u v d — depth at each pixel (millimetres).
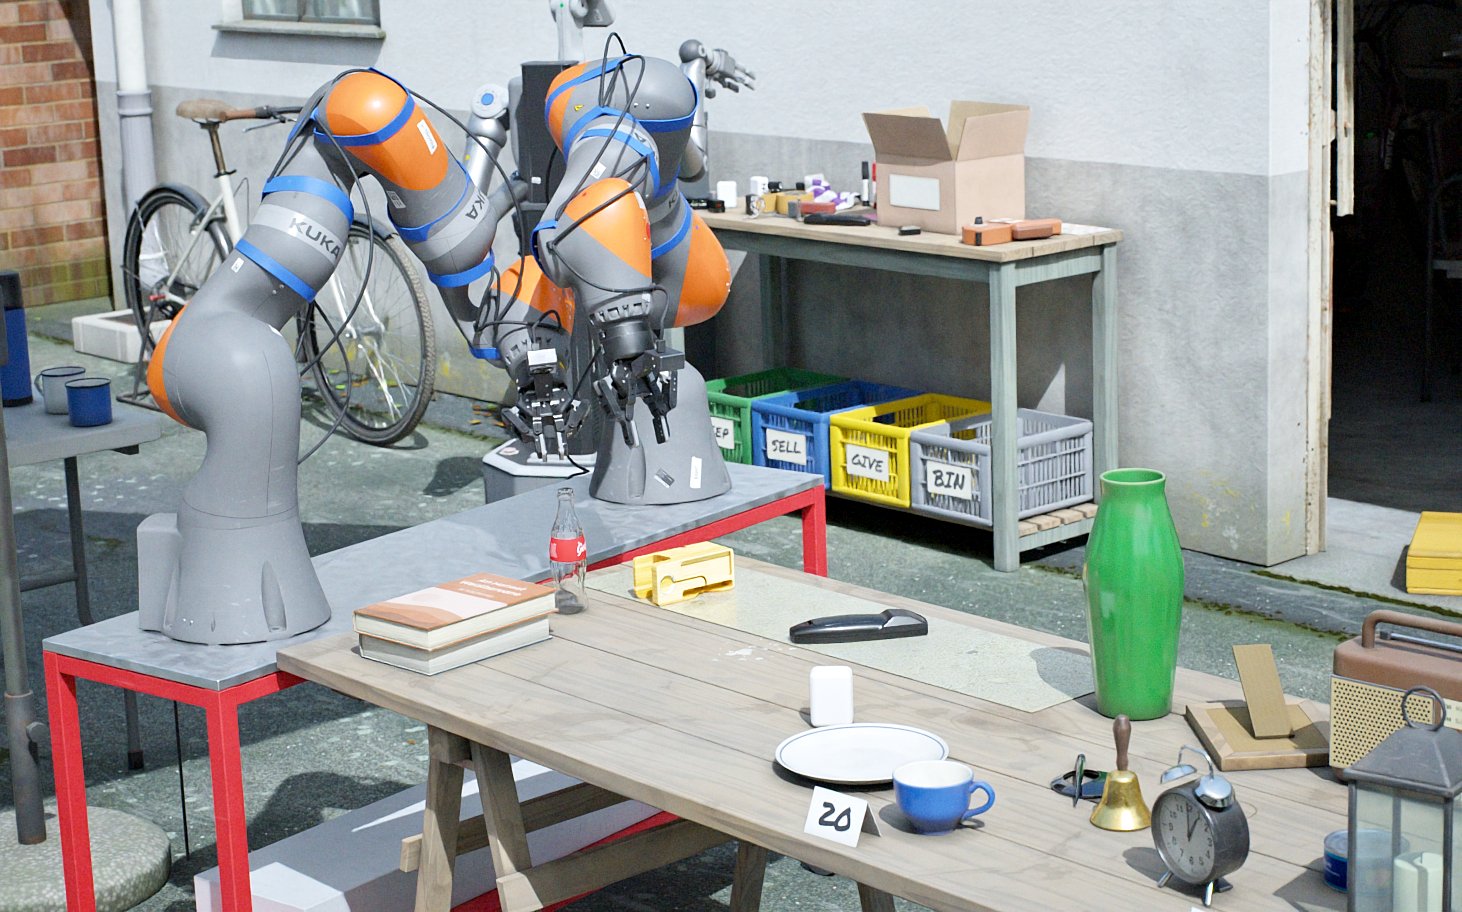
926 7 7292
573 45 6954
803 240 7144
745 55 7864
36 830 4900
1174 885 2777
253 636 3826
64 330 10846
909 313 7533
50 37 11306
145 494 7966
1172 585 3252
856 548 7064
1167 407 6892
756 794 3086
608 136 4027
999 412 6696
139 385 9623
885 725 3246
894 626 3653
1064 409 7158
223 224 9009
